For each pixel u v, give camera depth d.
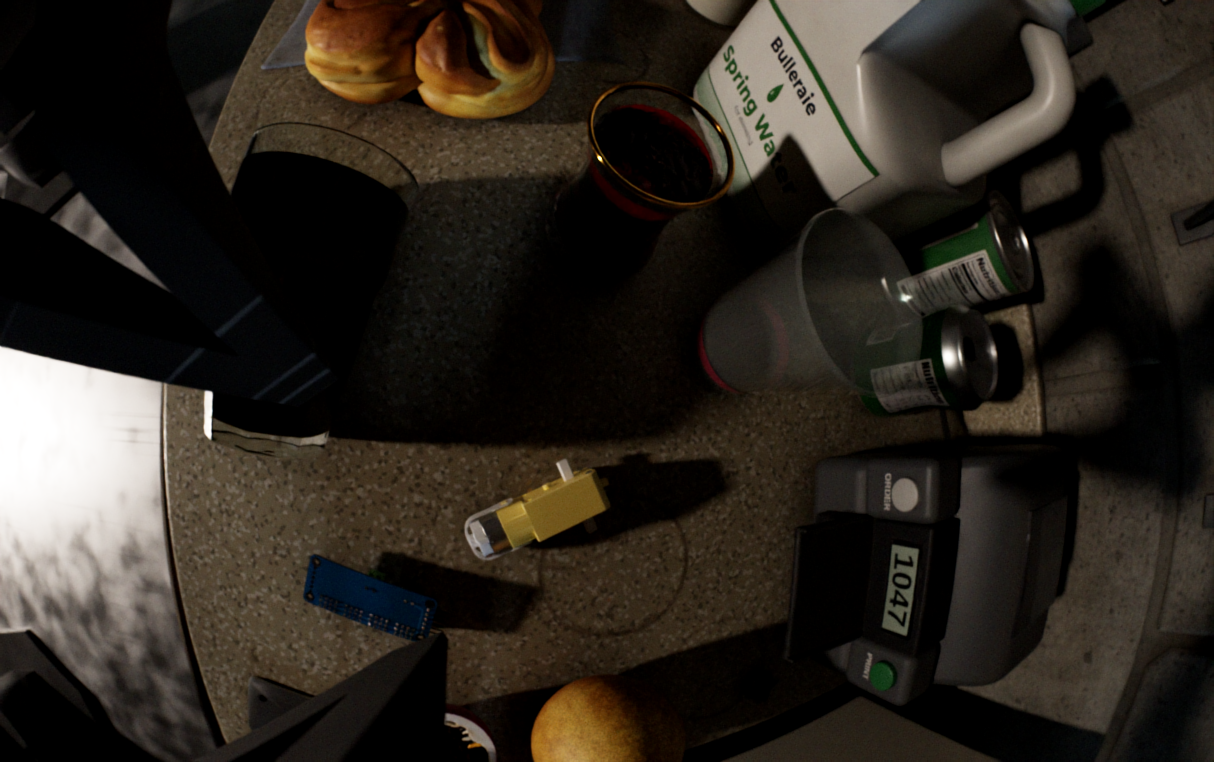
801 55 0.164
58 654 0.139
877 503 0.196
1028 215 0.238
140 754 0.150
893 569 0.178
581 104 0.244
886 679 0.160
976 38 0.106
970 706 0.256
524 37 0.195
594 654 0.208
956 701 0.274
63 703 0.121
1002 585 0.145
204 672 0.147
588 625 0.209
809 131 0.179
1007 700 0.218
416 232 0.209
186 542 0.157
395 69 0.184
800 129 0.184
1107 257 0.170
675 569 0.225
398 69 0.185
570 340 0.224
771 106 0.196
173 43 0.220
